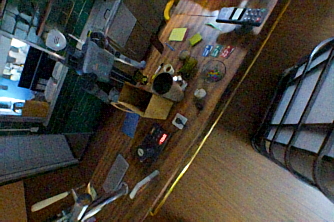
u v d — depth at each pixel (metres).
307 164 0.462
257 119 1.217
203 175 1.414
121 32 1.596
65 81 1.810
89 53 0.829
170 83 0.669
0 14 0.973
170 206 1.568
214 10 0.703
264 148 0.912
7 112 3.174
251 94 1.276
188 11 0.804
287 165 0.556
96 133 2.738
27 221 1.602
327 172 0.371
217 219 1.265
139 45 1.932
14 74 3.556
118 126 1.009
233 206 1.210
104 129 2.591
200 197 1.392
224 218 1.233
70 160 2.763
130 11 1.547
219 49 0.654
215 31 0.682
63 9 1.397
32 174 2.100
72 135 3.399
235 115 1.331
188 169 1.519
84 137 3.009
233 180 1.247
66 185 2.331
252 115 1.245
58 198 0.530
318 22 1.057
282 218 1.004
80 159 2.856
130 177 0.860
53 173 2.405
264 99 1.208
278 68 1.179
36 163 2.398
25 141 2.701
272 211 1.046
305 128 0.546
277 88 1.075
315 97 0.536
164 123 0.775
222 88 0.619
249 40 0.581
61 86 1.653
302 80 0.709
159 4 1.815
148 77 0.908
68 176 2.517
